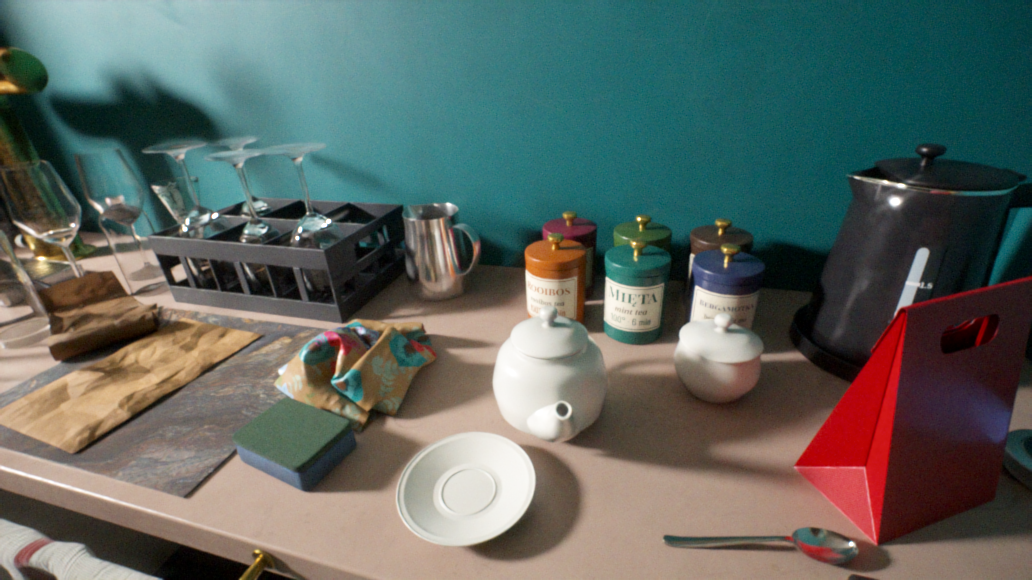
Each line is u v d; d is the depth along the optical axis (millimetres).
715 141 653
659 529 371
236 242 667
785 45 583
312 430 440
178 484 427
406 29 701
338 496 411
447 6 671
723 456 433
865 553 347
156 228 1048
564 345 425
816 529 356
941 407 334
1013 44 525
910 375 316
